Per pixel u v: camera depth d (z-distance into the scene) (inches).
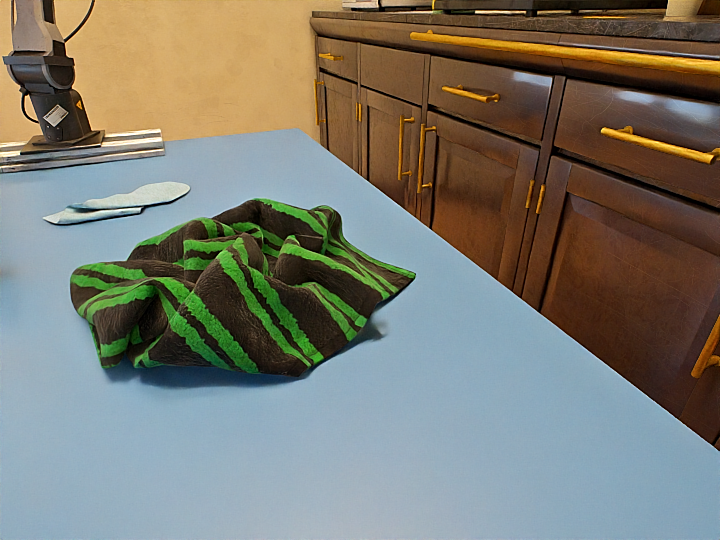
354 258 18.88
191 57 71.37
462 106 43.12
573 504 10.52
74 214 24.39
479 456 11.65
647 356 30.29
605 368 14.43
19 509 10.49
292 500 10.64
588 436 12.17
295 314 14.55
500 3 36.61
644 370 30.73
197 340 13.02
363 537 9.89
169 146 37.50
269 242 18.06
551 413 12.86
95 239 22.61
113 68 68.04
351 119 69.66
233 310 13.41
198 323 13.01
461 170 45.54
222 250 15.66
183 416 12.83
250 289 14.07
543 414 12.83
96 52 66.34
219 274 13.57
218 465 11.46
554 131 33.57
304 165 32.86
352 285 15.27
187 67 71.79
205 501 10.63
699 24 23.12
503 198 40.53
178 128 75.37
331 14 67.24
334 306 15.47
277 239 17.79
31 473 11.29
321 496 10.72
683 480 11.03
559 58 31.49
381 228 23.54
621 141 28.74
